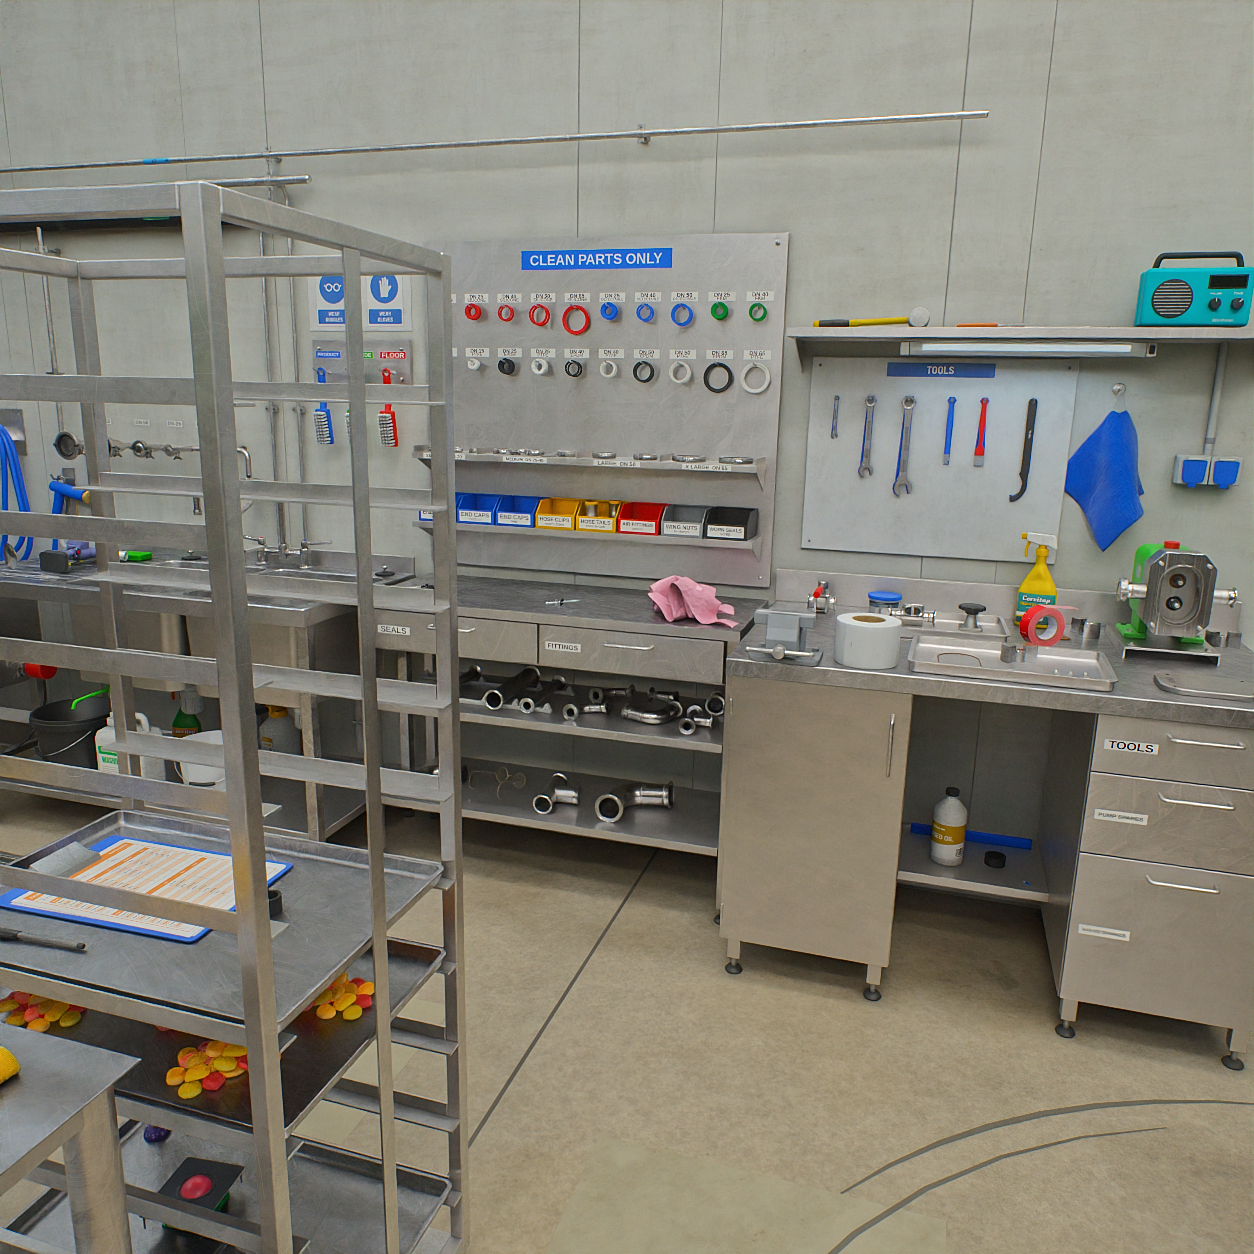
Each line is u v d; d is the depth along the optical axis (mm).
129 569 1535
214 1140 1144
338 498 1396
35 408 3864
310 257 1330
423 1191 1602
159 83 3403
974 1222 1877
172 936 1295
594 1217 1869
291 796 3321
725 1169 1992
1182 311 2509
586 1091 2207
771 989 2603
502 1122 2107
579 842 3432
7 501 3868
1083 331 2532
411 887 1445
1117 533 2718
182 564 3603
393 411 3322
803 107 2816
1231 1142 2096
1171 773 2191
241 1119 1142
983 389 2823
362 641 1173
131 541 993
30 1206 1530
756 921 2572
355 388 1112
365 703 1191
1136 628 2601
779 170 2871
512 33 3013
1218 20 2488
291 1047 1303
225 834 1575
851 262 2866
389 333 3348
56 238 3665
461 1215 1618
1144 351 2537
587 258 3069
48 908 1356
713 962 2721
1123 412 2696
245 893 1019
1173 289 2504
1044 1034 2442
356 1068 2265
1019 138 2673
